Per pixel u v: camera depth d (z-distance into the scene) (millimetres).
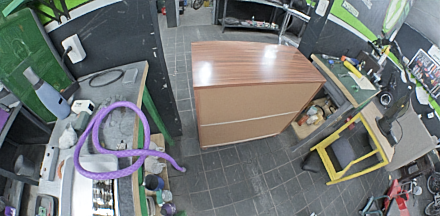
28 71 118
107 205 170
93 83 413
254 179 998
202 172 1011
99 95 377
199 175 992
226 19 2940
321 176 986
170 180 931
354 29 649
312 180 969
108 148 268
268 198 885
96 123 284
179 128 1095
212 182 963
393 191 517
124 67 489
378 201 614
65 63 349
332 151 937
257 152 1164
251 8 3035
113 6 307
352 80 648
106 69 489
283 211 800
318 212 746
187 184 931
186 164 1040
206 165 1054
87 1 238
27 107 295
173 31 2777
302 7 2677
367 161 1027
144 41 470
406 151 469
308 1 2964
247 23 3015
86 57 395
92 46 376
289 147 1207
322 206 778
